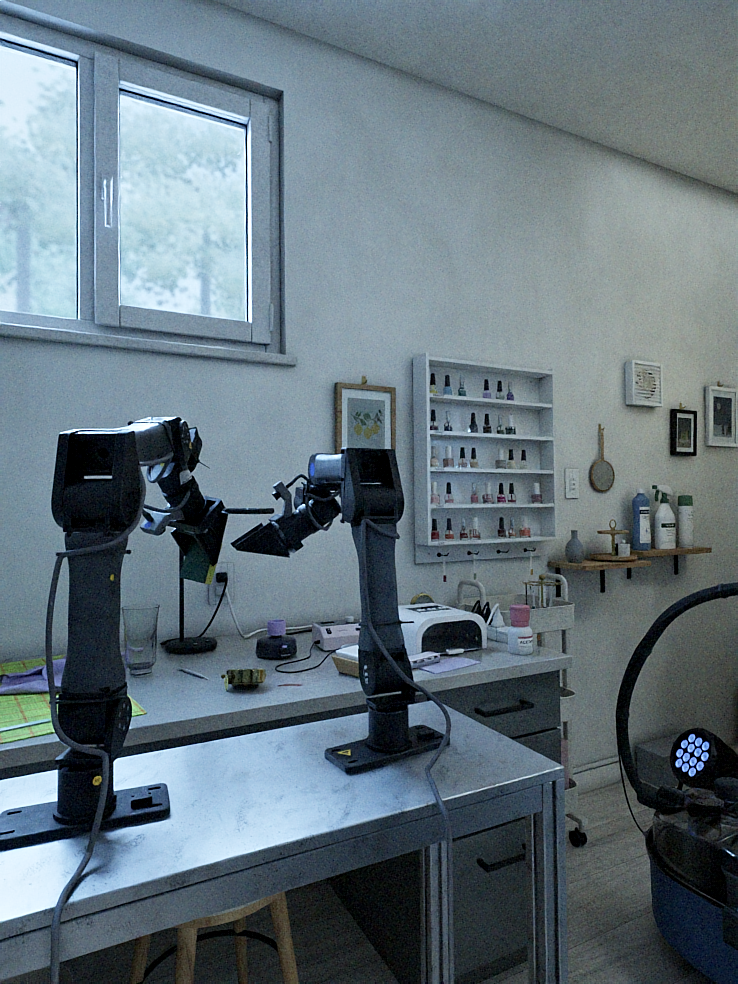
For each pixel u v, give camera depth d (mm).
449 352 2131
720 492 2805
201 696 1185
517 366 2270
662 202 2667
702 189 2797
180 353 1695
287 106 1876
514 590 2238
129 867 627
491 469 2099
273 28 1861
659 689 2584
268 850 660
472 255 2187
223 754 910
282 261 1883
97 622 732
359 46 1959
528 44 1958
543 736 1455
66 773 702
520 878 1413
